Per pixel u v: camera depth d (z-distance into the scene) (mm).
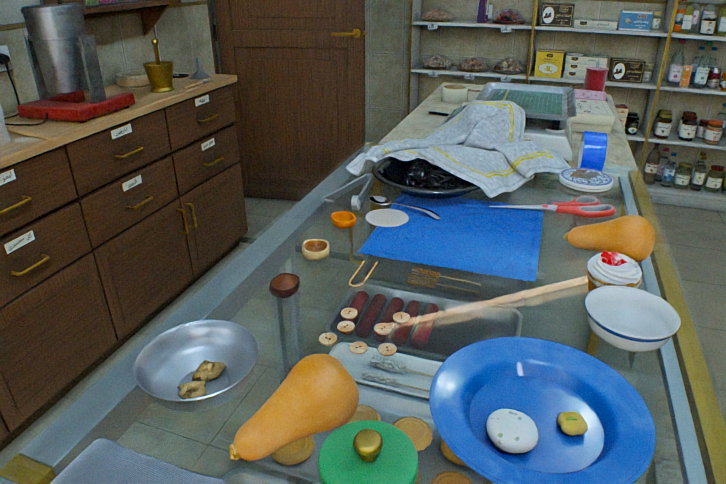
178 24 2671
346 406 449
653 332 583
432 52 3596
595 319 558
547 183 1183
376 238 812
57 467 437
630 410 467
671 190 3263
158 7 2361
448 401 482
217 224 2516
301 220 891
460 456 424
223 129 2467
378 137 4008
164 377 524
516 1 3280
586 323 1302
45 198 1586
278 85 3050
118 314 1968
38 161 1542
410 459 335
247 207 3303
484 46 3466
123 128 1852
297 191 3333
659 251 787
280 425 438
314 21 2846
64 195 1653
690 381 537
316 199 970
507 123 1137
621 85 3085
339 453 339
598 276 649
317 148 3179
